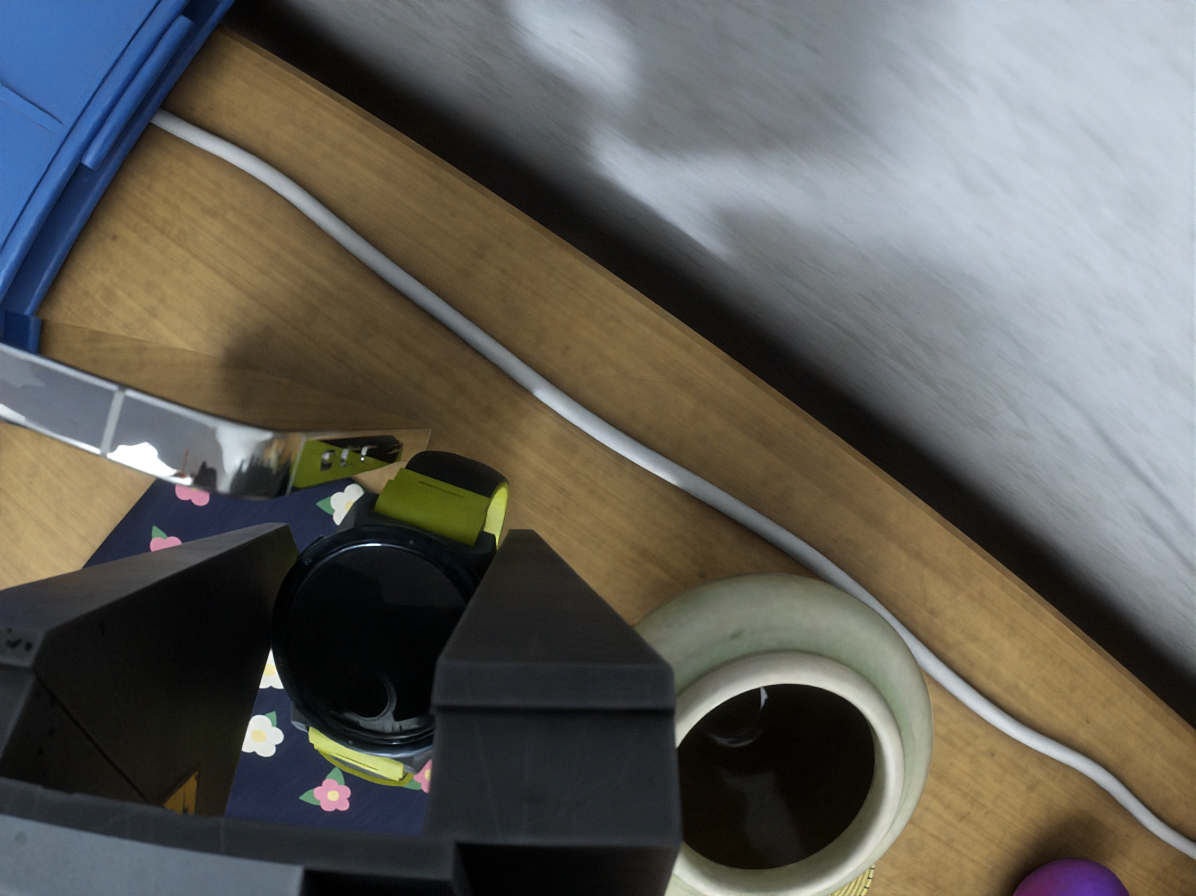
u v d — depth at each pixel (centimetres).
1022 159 9.6
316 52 28.5
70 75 18.9
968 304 14.7
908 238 14.1
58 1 18.8
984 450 22.0
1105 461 16.3
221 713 13.5
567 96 18.4
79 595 10.2
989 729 22.4
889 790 15.5
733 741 21.6
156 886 6.3
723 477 22.1
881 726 15.4
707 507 22.2
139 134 21.1
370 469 13.8
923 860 22.5
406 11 19.0
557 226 32.1
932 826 22.4
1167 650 25.9
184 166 21.8
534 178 27.4
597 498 22.1
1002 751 22.4
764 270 21.2
